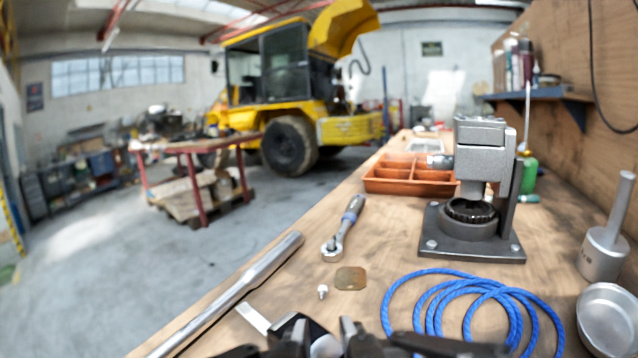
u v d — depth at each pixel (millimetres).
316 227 401
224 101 4325
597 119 294
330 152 4764
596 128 301
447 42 6265
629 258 131
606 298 102
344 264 297
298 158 3478
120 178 3562
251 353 78
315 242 355
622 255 111
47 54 2480
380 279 262
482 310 183
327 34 3489
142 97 5819
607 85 235
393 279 259
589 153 337
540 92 444
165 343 141
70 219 2163
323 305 228
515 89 708
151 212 2552
